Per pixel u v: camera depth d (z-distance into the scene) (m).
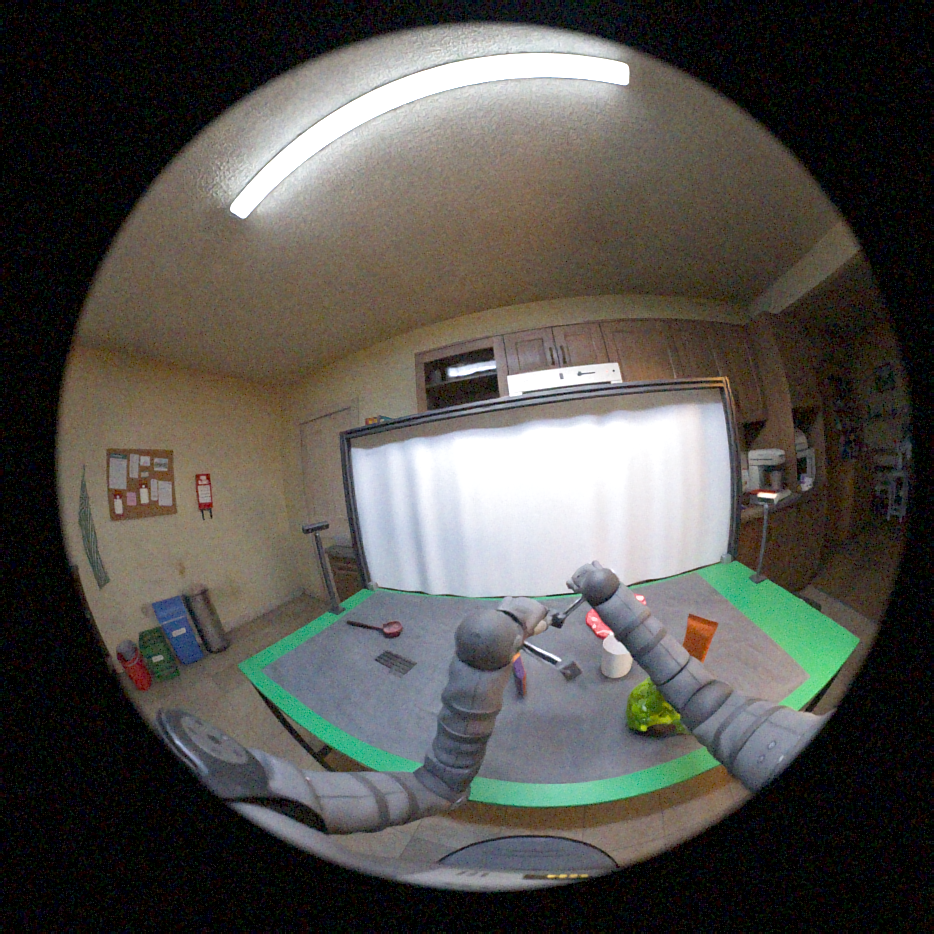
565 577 0.891
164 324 0.487
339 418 2.071
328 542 2.130
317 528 0.822
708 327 1.077
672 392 0.788
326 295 1.183
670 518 0.792
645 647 0.246
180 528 0.942
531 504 0.924
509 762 0.217
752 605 0.373
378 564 1.089
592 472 0.871
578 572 0.519
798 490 0.718
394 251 0.999
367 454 1.102
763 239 0.409
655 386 0.763
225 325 0.950
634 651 0.258
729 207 0.374
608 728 0.250
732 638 0.315
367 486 1.099
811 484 0.658
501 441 0.958
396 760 0.208
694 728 0.104
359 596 0.970
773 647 0.183
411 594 1.012
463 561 0.974
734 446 0.671
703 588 0.599
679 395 0.781
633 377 1.228
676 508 0.784
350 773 0.082
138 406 0.534
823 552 0.658
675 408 0.786
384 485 1.077
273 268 0.766
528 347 1.367
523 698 0.386
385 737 0.267
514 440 0.948
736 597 0.455
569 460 0.895
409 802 0.071
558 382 1.190
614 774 0.132
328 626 0.689
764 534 0.467
